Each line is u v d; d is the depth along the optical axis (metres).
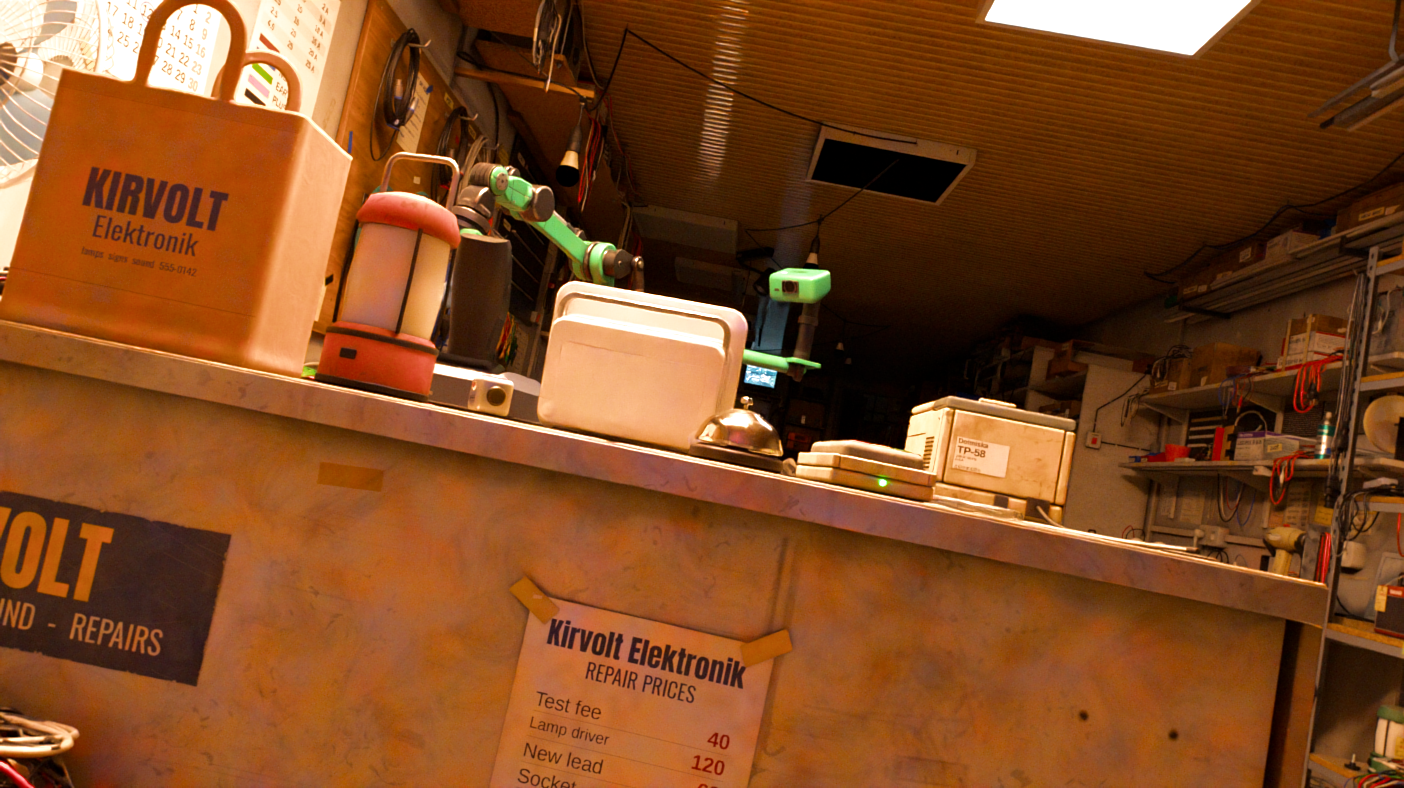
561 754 0.835
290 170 0.901
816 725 0.832
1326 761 2.675
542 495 0.858
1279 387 3.761
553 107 3.483
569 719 0.837
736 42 3.294
